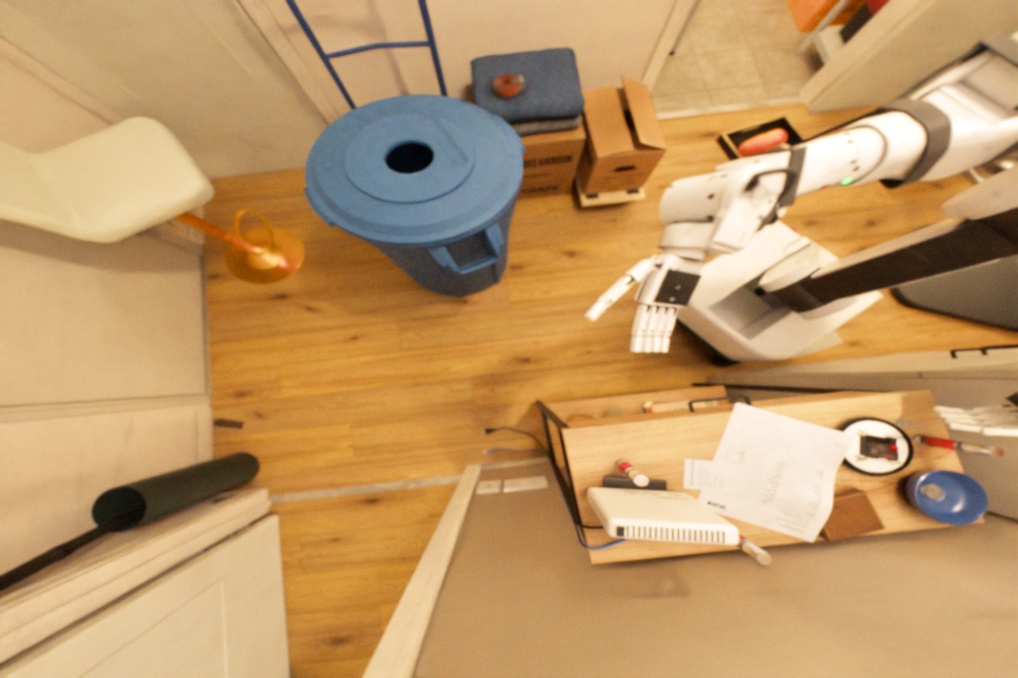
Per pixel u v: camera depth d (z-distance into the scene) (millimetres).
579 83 1096
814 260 903
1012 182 471
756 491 602
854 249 1494
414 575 623
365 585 1322
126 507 1057
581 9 1068
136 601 853
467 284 1310
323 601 1317
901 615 425
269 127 1376
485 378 1446
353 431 1425
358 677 1269
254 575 1205
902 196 1529
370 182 787
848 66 1412
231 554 1134
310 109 1315
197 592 1002
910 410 618
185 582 975
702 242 362
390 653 446
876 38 1302
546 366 1447
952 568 497
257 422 1443
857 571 514
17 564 849
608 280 1504
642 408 1180
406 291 1524
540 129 1174
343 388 1457
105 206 913
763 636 417
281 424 1439
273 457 1416
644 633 442
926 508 578
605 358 1445
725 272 1105
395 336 1489
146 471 1175
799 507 585
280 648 1253
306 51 1102
